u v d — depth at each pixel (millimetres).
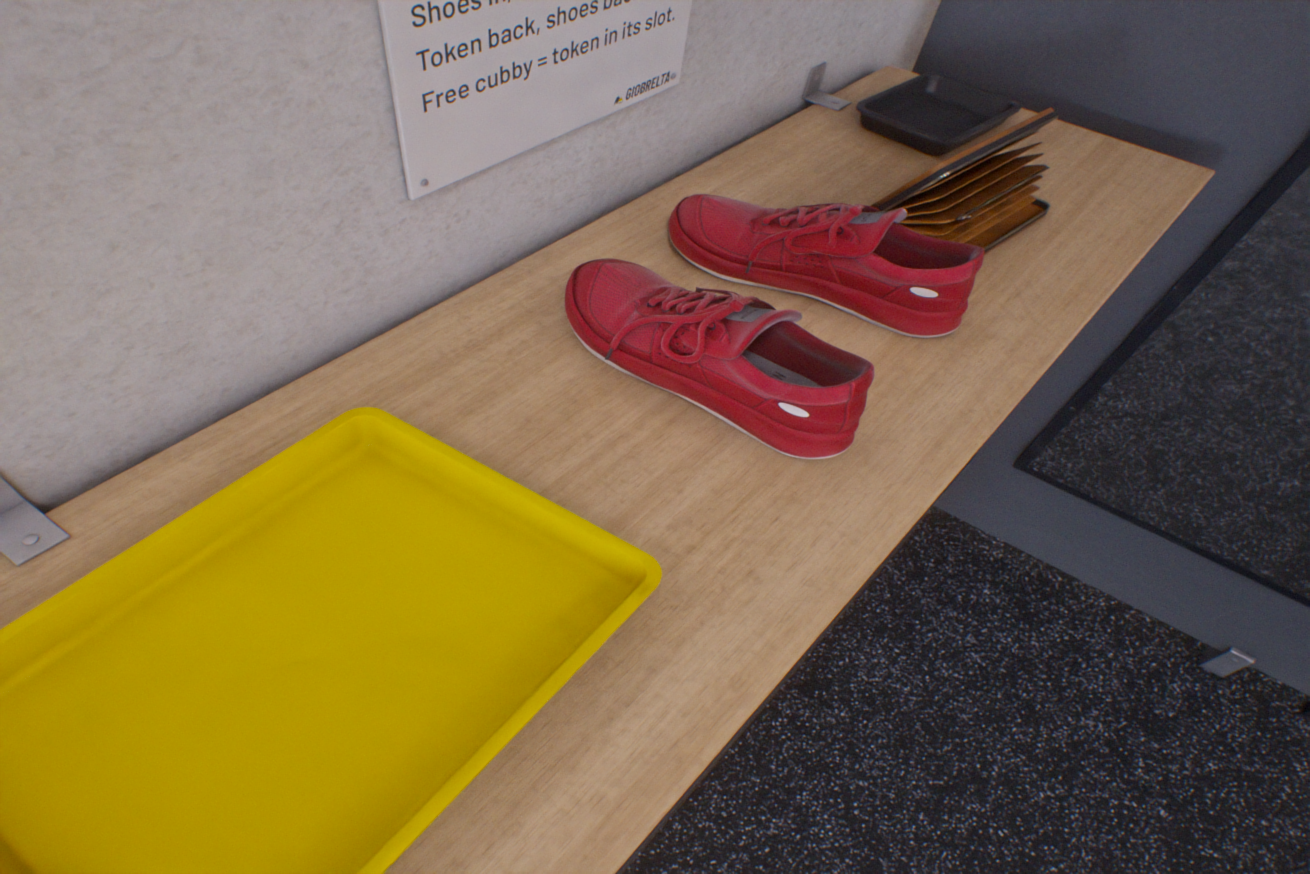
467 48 541
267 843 387
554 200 731
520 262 715
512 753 428
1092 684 1519
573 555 506
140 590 466
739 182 833
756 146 886
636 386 620
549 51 600
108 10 377
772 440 578
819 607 501
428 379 609
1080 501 1477
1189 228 1070
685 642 478
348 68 490
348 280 602
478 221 670
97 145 411
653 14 662
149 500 518
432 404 592
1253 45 907
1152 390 1234
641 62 690
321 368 609
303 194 523
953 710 1464
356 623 467
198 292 511
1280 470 1202
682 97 781
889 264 644
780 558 524
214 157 462
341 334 633
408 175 573
